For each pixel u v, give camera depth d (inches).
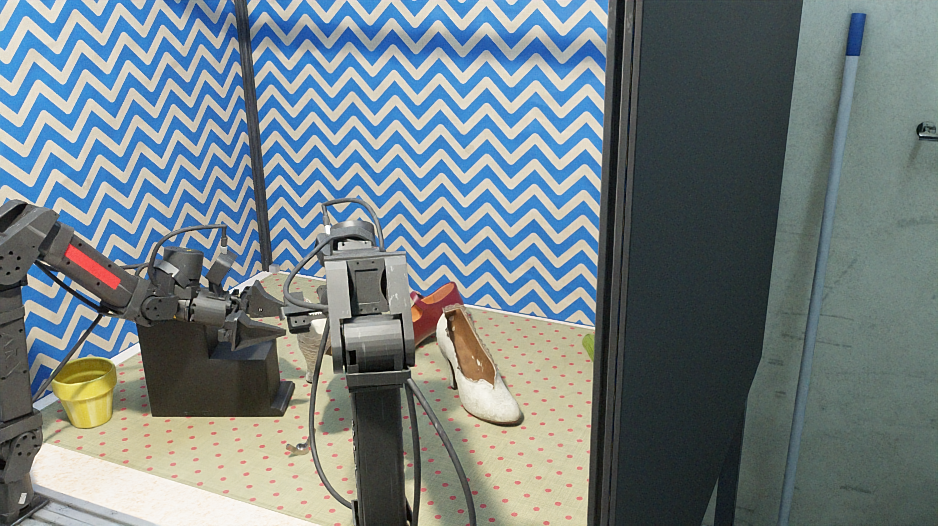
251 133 84.16
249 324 57.15
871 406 81.56
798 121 75.97
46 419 64.37
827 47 73.14
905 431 81.04
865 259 77.47
